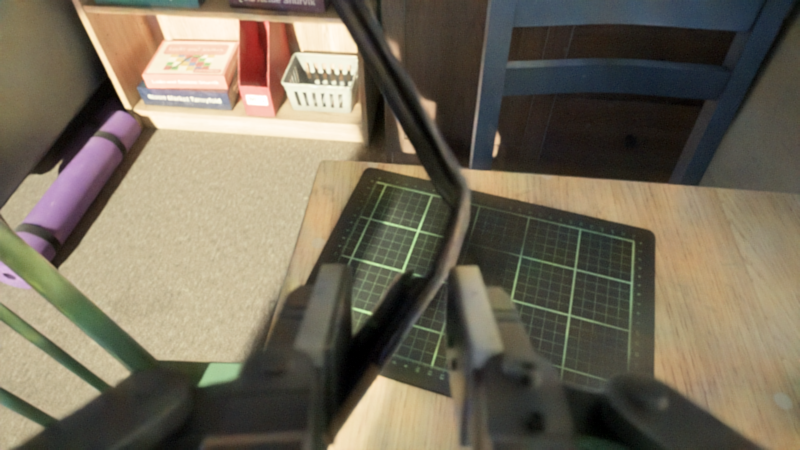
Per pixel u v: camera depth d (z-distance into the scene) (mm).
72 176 1482
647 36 1228
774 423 390
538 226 511
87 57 1610
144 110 1707
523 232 506
